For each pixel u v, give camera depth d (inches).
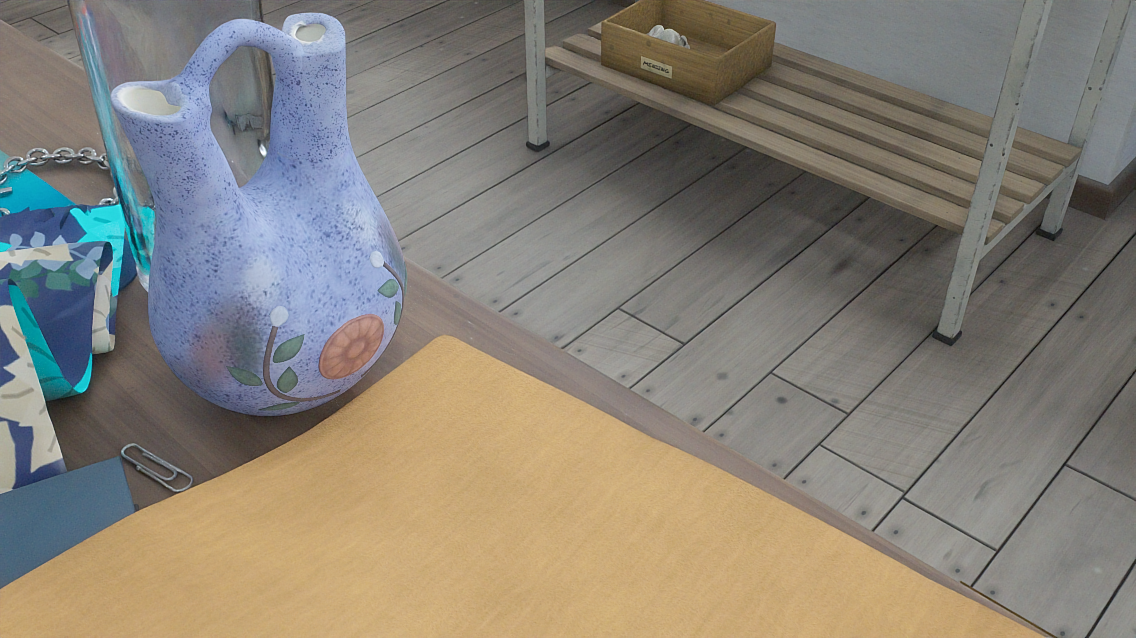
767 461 63.32
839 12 89.13
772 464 63.14
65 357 16.16
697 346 71.08
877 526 59.79
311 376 14.30
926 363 69.64
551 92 97.30
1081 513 60.25
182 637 11.60
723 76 78.83
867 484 61.90
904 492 61.59
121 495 13.23
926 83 86.92
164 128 12.24
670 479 14.40
